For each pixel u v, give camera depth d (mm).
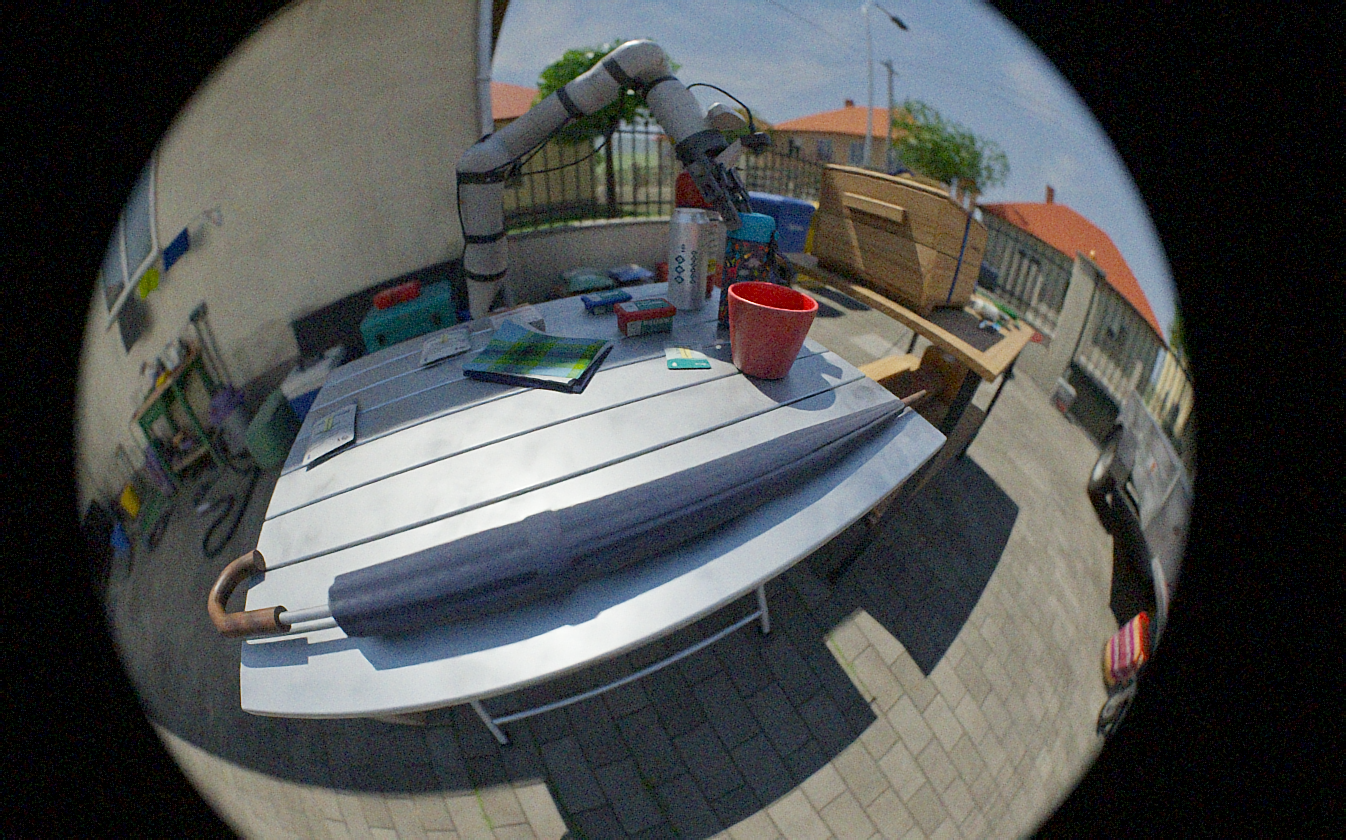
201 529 813
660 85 307
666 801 470
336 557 212
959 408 433
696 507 214
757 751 547
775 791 457
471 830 360
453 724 580
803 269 657
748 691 669
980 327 484
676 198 511
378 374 443
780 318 327
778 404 360
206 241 628
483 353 439
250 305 1131
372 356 498
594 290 2181
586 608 202
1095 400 1110
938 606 736
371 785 373
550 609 200
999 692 429
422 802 387
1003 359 384
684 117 327
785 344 351
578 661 175
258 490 1094
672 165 2296
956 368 954
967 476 1128
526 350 437
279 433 1194
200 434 987
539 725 612
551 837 384
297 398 1230
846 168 466
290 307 1339
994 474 1116
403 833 289
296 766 296
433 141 1231
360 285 1552
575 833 399
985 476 1114
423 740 528
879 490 263
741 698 657
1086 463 1046
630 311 460
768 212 2291
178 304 646
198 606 504
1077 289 1032
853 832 301
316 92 566
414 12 493
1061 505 870
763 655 737
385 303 1360
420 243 1601
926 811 254
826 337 2123
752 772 507
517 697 662
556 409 356
